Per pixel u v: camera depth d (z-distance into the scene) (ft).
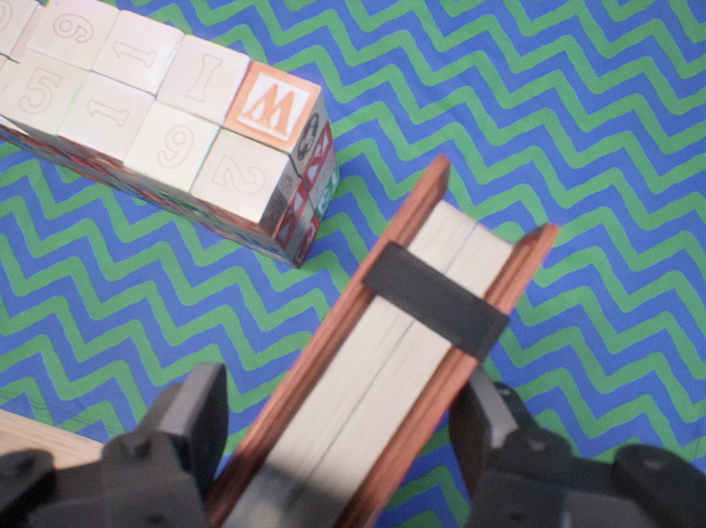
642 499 0.324
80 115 0.809
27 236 1.202
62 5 0.838
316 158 0.931
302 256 1.158
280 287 1.167
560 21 1.235
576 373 1.122
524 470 0.335
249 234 0.933
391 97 1.222
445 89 1.220
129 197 1.208
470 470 0.432
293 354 1.146
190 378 0.459
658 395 1.110
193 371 0.472
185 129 0.802
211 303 1.167
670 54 1.215
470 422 0.433
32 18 0.948
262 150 0.794
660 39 1.219
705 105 1.195
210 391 0.441
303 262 1.174
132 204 1.205
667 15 1.222
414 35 1.241
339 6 1.258
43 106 0.814
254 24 1.258
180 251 1.186
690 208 1.164
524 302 1.145
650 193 1.171
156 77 0.815
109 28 0.831
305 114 0.801
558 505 0.278
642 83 1.207
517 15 1.240
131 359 1.155
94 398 1.146
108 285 1.180
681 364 1.117
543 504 0.279
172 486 0.289
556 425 1.108
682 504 0.307
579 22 1.232
